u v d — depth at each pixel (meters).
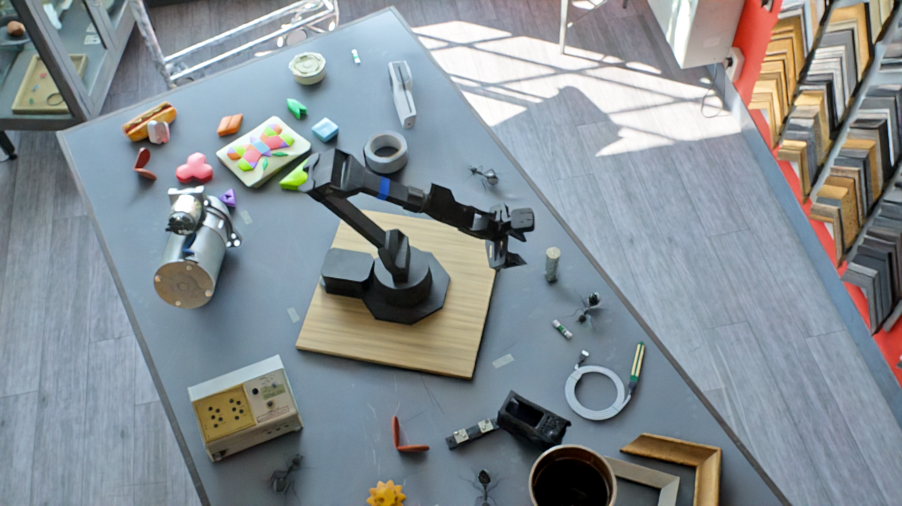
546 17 3.956
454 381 1.965
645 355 1.987
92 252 3.277
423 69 2.546
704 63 3.509
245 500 1.822
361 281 2.044
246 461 1.871
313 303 2.076
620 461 1.819
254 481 1.845
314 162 1.782
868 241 2.720
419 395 1.948
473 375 1.972
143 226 2.246
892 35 2.448
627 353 1.992
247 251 2.190
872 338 2.843
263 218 2.248
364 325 2.037
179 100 2.505
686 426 1.886
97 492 2.739
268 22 3.997
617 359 1.984
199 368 2.004
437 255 2.145
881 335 2.797
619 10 3.967
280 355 2.017
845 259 2.901
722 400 2.853
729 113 3.582
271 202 2.278
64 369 2.995
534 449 1.867
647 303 3.073
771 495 1.794
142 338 2.054
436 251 2.152
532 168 3.446
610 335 2.020
